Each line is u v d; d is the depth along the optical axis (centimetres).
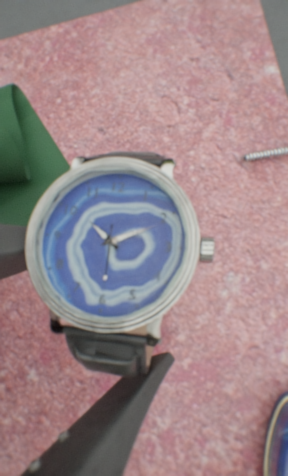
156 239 6.0
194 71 12.9
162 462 10.3
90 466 5.0
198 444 10.2
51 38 14.5
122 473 5.4
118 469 5.4
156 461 10.3
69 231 6.3
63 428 11.0
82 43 14.1
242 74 12.5
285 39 12.6
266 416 10.0
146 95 13.1
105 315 5.9
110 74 13.6
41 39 14.6
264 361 10.3
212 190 11.8
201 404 10.4
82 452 5.3
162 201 6.1
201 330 10.9
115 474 5.3
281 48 12.5
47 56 14.3
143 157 6.8
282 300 10.6
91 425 6.3
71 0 14.8
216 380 10.5
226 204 11.6
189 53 13.1
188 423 10.4
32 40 14.7
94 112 13.3
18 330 12.0
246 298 10.8
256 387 10.2
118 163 6.2
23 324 12.0
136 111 13.0
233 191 11.6
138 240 6.1
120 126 13.0
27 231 6.2
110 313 5.9
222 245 11.3
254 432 10.0
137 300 5.8
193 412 10.4
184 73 13.0
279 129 11.8
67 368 11.4
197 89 12.7
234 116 12.2
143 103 13.0
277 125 11.8
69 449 5.7
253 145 11.9
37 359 11.6
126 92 13.2
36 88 14.1
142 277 5.9
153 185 6.2
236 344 10.6
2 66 14.7
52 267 6.3
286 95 12.1
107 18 14.2
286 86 12.2
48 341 11.7
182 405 10.5
